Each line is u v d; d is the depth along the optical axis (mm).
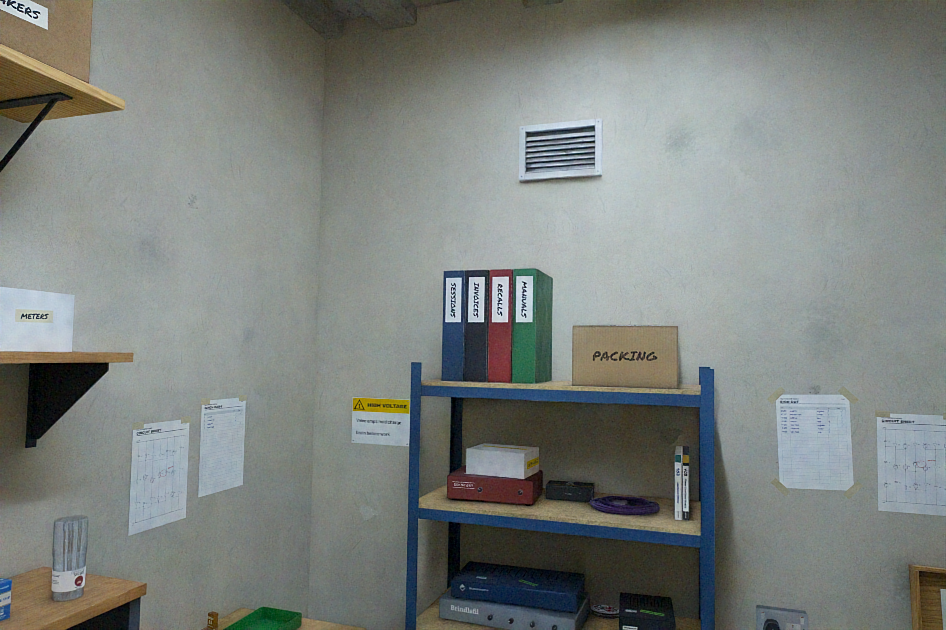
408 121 2564
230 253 2148
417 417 2030
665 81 2259
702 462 1761
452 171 2493
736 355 2139
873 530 1989
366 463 2540
